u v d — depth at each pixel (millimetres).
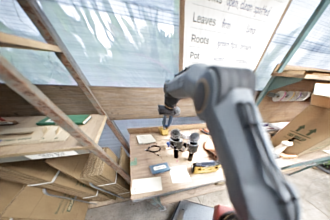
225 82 157
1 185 603
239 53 605
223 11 460
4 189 609
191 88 235
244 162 164
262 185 154
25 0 314
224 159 190
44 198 679
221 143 184
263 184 154
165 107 545
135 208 1195
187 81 242
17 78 220
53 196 724
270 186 149
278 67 703
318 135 593
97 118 615
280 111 1086
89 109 658
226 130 172
